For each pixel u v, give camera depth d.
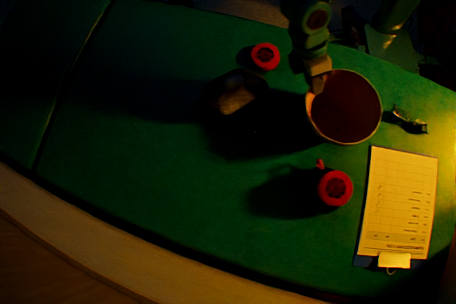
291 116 0.743
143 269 0.502
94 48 0.848
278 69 0.776
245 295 0.554
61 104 0.812
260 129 0.723
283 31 0.805
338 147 0.715
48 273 0.322
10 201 0.499
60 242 0.441
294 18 0.448
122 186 0.735
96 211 0.830
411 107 0.722
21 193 0.603
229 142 0.739
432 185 0.664
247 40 0.804
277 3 1.656
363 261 0.642
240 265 0.674
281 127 0.738
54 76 0.838
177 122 0.762
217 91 0.655
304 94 0.754
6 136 0.807
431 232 0.638
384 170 0.687
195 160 0.735
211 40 0.813
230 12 1.663
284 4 0.456
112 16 0.872
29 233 0.410
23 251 0.341
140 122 0.771
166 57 0.811
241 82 0.646
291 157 0.719
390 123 0.717
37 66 0.857
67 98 0.814
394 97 0.733
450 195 0.657
